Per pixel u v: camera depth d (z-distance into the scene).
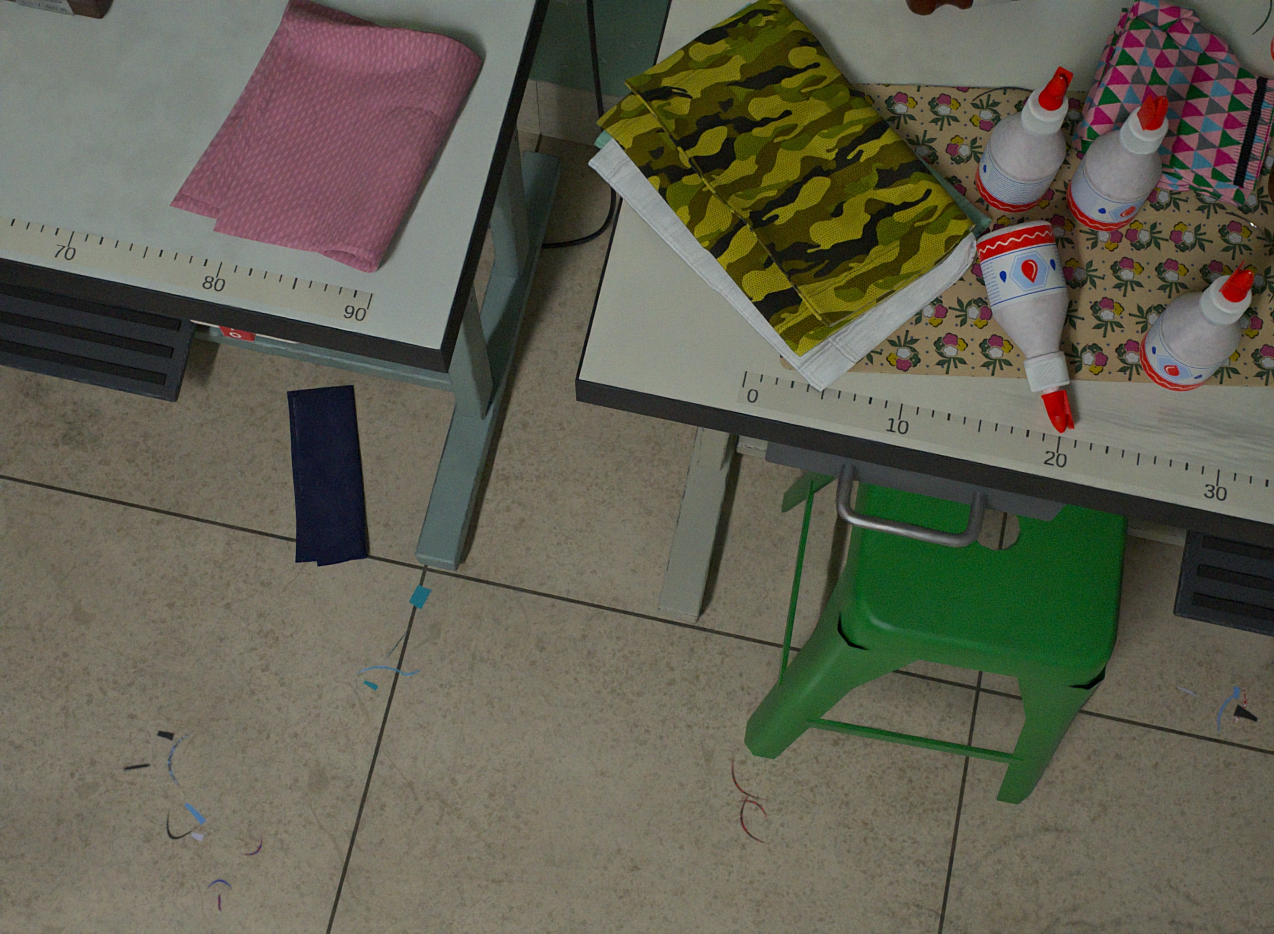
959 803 1.723
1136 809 1.722
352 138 1.094
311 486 1.820
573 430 1.845
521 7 1.135
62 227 1.081
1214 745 1.744
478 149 1.101
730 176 1.079
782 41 1.109
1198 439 1.043
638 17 1.686
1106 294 1.071
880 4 1.139
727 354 1.058
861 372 1.054
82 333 1.775
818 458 1.131
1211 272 1.077
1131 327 1.064
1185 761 1.738
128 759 1.728
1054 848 1.709
